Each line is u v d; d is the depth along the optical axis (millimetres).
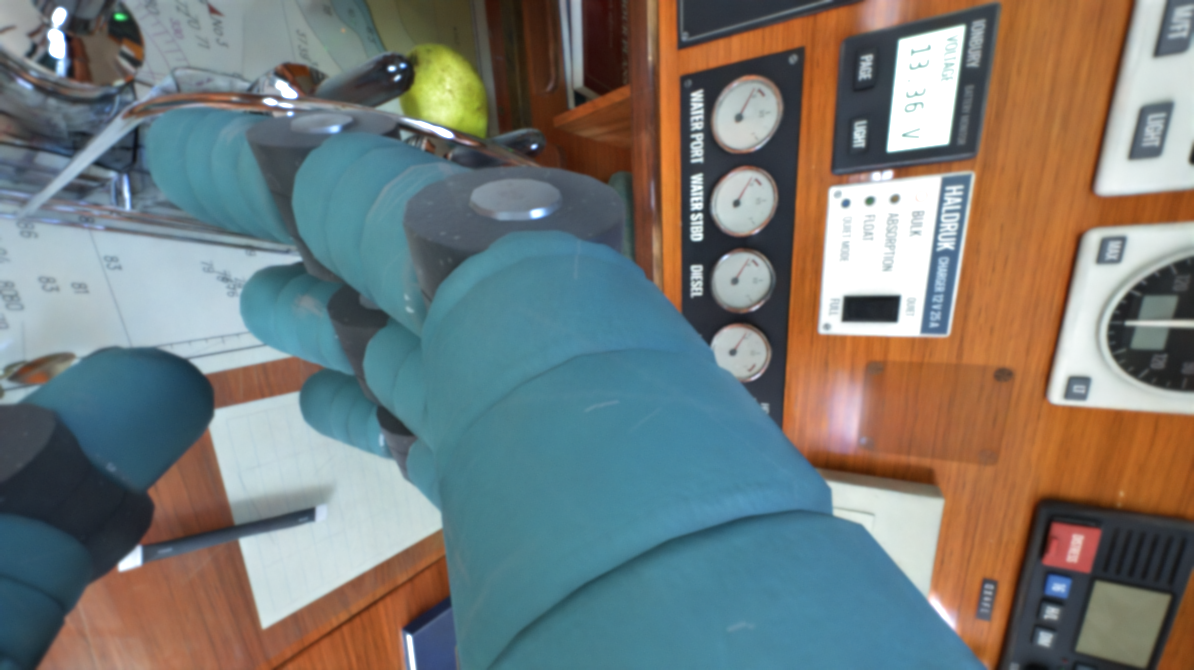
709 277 367
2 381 219
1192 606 290
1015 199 277
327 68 320
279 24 294
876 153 294
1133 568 287
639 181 369
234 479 300
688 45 333
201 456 285
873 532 340
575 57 512
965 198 283
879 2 281
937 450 332
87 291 238
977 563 340
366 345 64
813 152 318
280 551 328
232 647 310
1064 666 320
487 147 101
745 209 344
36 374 217
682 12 328
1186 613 292
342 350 69
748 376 375
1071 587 305
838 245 320
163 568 276
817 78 305
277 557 327
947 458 330
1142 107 235
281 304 70
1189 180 236
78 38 114
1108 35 243
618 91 438
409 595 424
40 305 226
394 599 411
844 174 313
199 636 294
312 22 309
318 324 68
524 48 467
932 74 272
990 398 309
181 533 281
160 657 279
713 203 349
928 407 327
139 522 69
